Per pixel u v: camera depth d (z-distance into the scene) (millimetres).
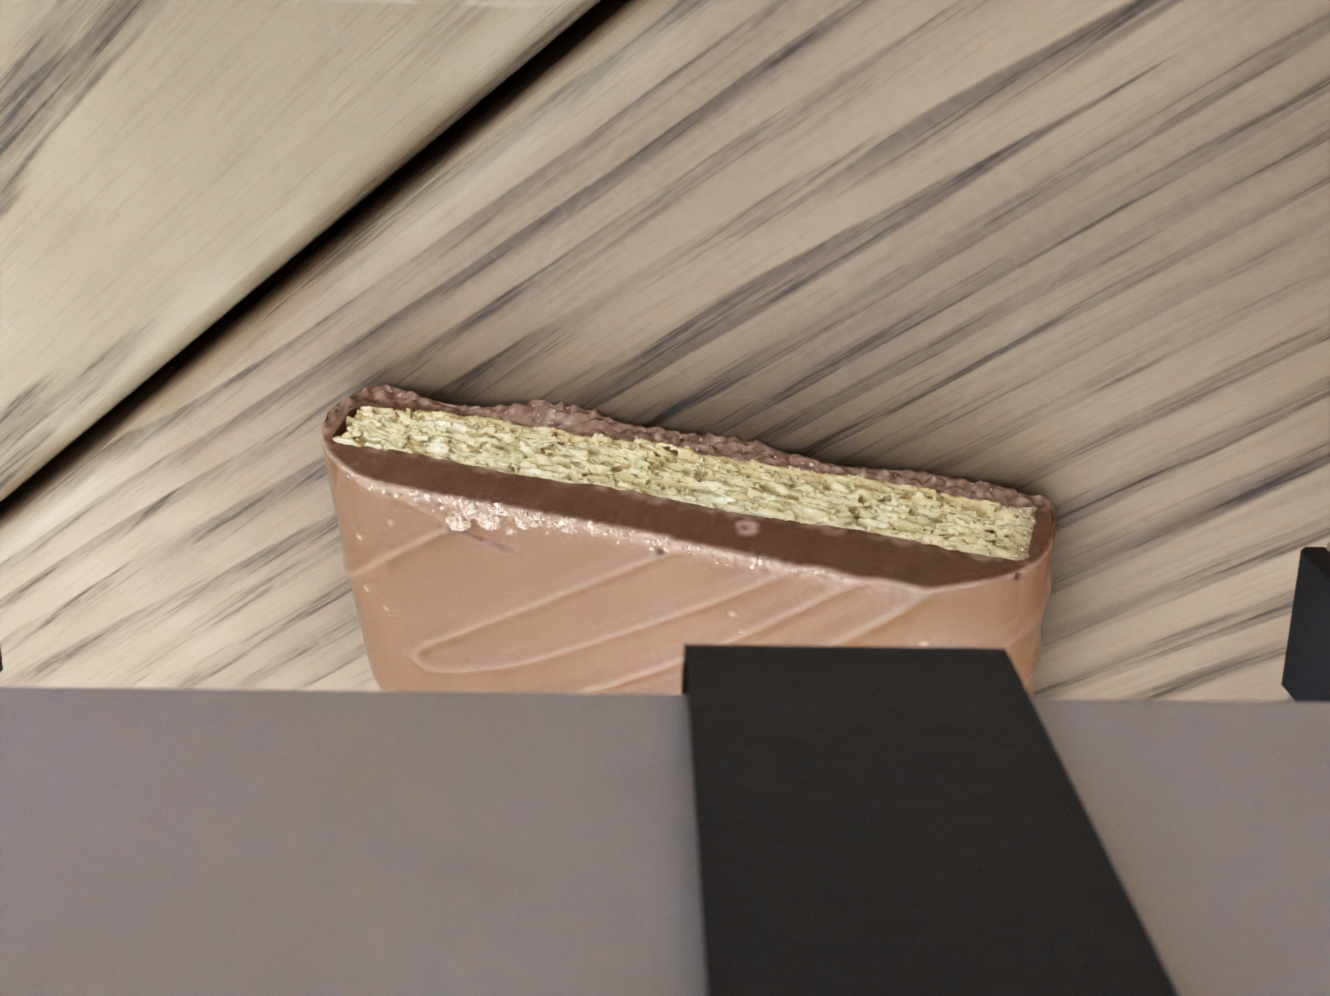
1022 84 127
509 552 156
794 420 155
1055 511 153
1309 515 146
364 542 162
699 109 136
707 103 136
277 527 185
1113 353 141
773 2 129
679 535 150
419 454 158
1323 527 146
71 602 205
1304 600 130
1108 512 152
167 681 210
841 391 151
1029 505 151
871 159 135
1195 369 139
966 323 143
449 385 164
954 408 149
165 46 147
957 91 129
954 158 133
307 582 190
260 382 171
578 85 139
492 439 159
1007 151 131
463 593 162
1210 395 141
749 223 142
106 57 150
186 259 163
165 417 179
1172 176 129
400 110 145
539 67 147
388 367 165
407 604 166
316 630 195
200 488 184
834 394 152
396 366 164
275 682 204
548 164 144
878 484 153
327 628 194
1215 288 134
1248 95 123
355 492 158
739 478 155
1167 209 131
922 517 150
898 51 128
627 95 137
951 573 145
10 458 190
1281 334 135
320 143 149
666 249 146
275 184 154
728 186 140
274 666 202
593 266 150
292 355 167
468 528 156
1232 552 151
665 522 151
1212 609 156
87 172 159
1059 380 144
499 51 139
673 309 150
